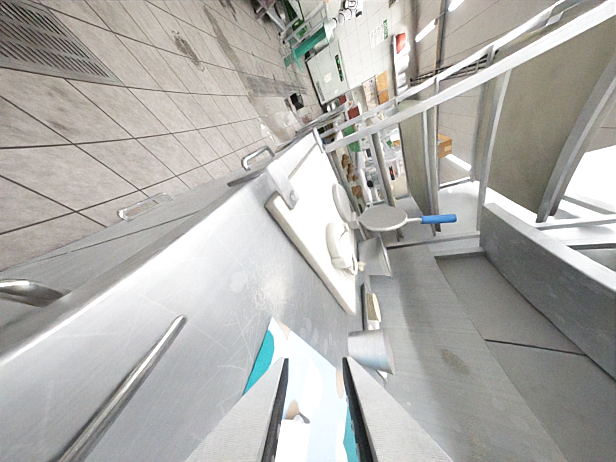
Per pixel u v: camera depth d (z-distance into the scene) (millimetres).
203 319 137
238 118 1667
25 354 85
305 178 350
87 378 94
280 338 200
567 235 729
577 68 563
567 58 580
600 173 904
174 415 116
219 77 1605
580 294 436
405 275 747
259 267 200
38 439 87
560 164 623
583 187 872
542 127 657
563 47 587
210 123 1349
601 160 960
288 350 207
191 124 1203
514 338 555
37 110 724
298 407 203
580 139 570
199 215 173
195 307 134
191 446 122
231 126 1547
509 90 745
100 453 97
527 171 740
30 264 439
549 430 455
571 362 507
